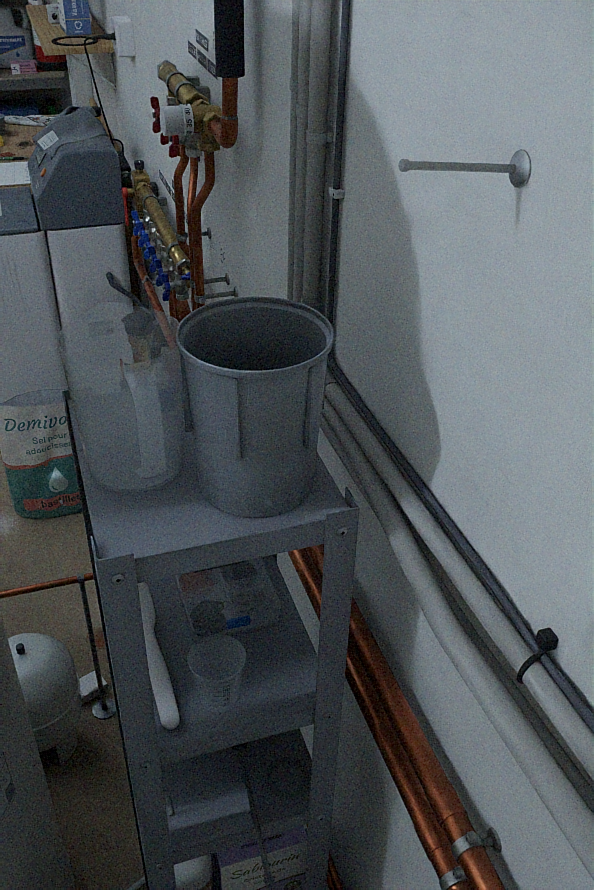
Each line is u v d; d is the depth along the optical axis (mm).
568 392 579
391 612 997
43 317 2327
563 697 623
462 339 712
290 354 814
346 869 1430
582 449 575
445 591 790
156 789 955
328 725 991
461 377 726
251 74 1167
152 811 978
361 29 799
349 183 893
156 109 1511
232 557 786
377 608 1043
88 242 2246
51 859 1423
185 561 770
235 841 1084
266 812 1096
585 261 537
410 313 803
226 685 927
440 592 751
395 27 732
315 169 927
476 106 629
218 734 939
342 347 1002
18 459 2437
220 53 1108
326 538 806
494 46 593
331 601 862
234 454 748
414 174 745
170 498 816
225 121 1163
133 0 1975
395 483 848
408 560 789
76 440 890
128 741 889
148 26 1848
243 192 1317
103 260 2287
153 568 762
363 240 883
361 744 1214
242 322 803
